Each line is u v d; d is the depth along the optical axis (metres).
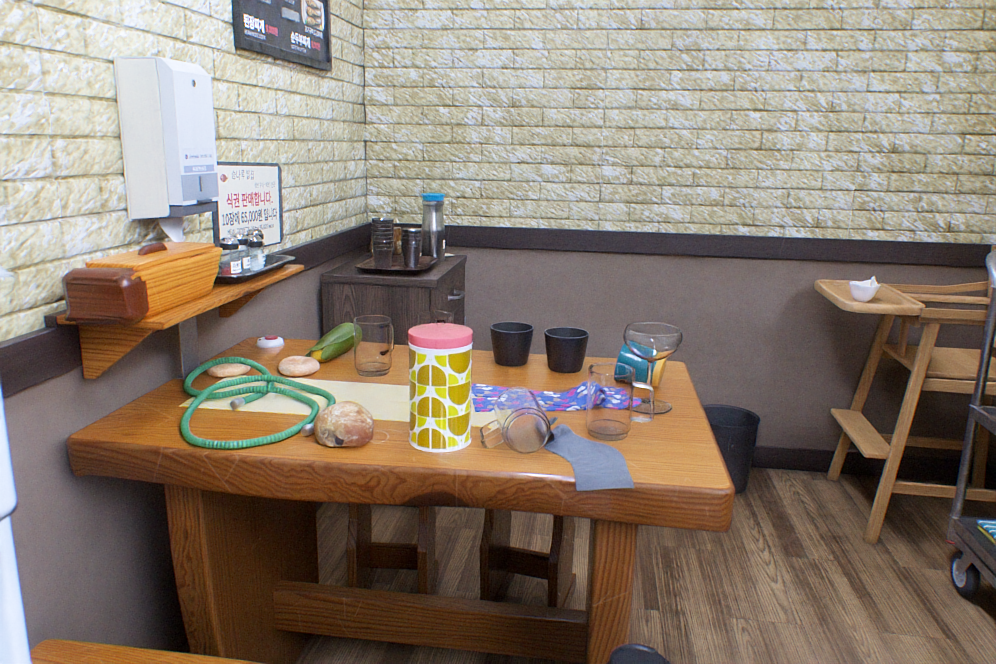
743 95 2.648
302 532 1.790
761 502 2.656
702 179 2.733
